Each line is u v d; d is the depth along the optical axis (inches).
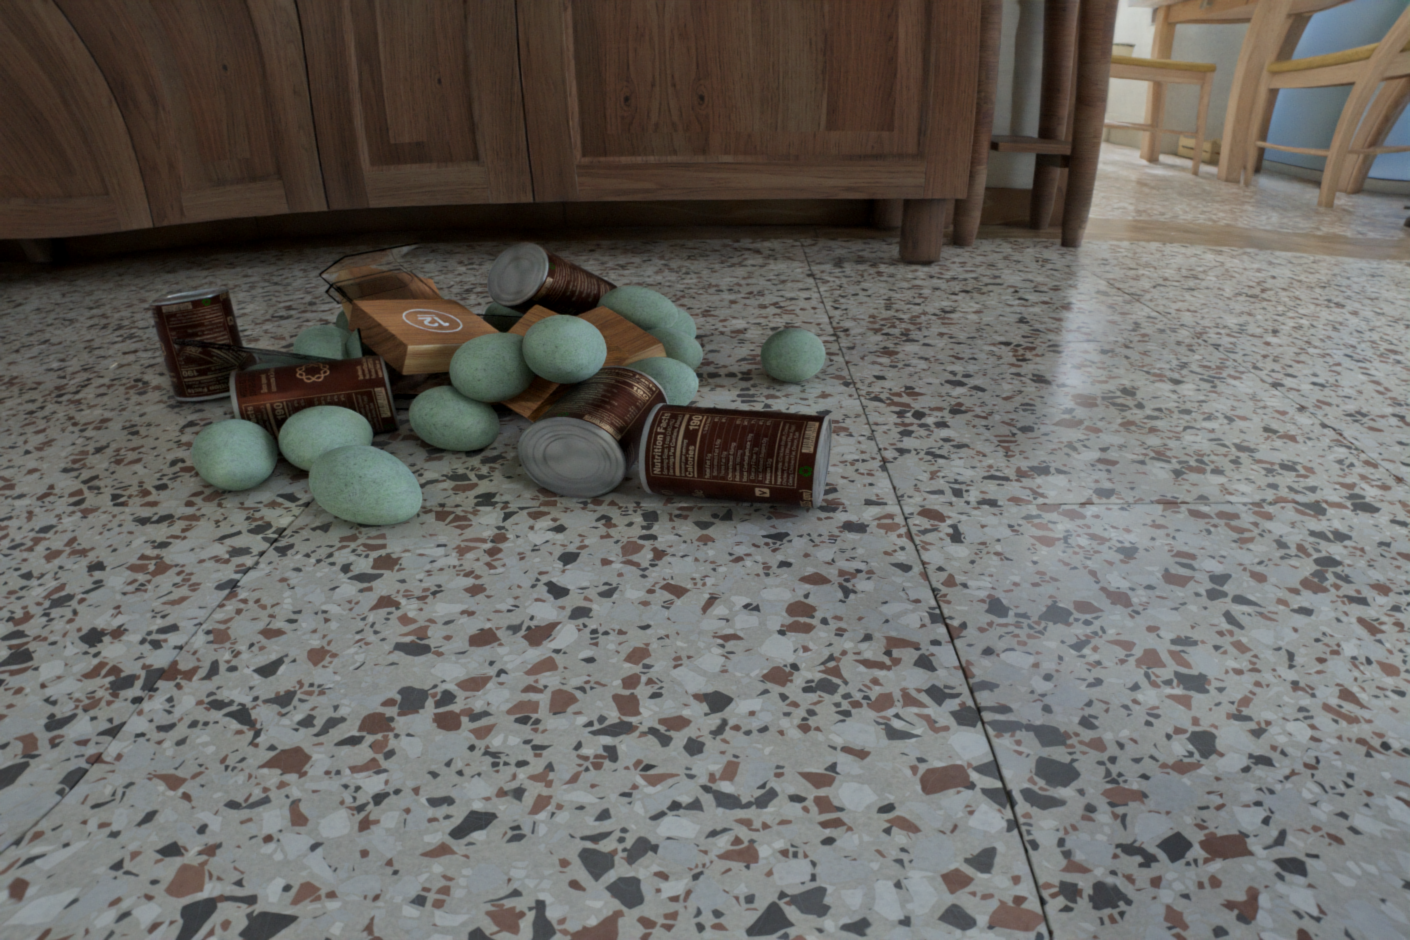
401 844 12.71
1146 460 25.12
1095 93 48.97
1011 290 44.44
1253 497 22.85
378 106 43.74
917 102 43.62
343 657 17.05
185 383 29.95
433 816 13.28
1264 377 32.02
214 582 19.59
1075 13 51.85
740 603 18.63
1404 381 32.07
